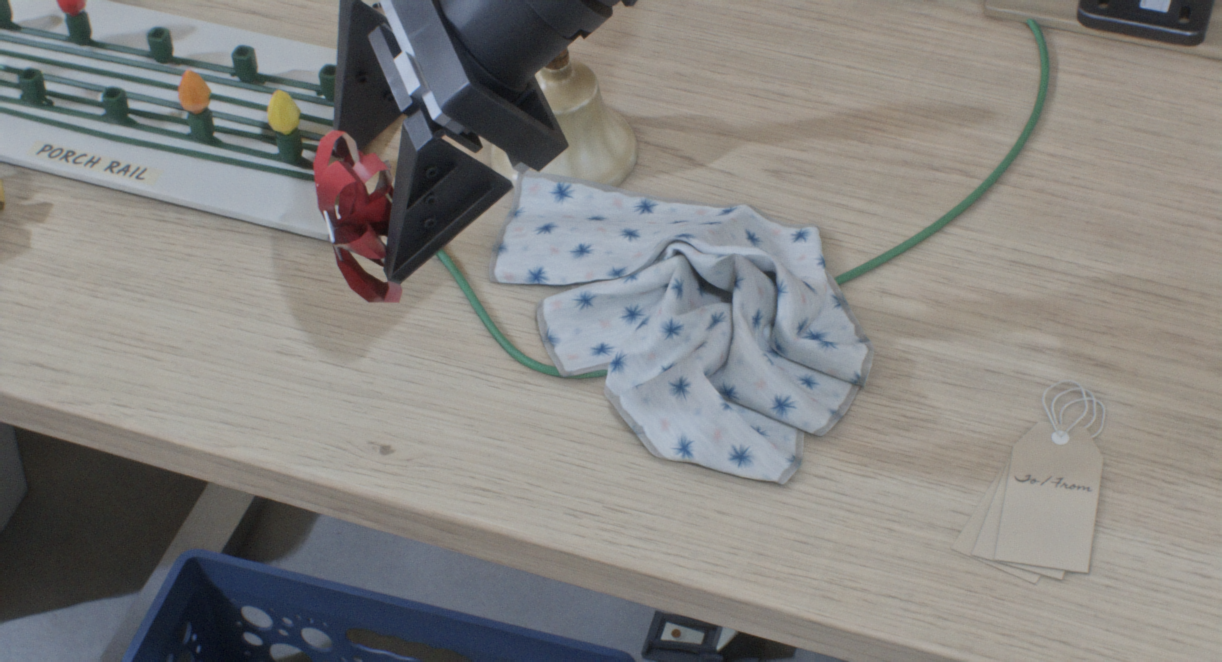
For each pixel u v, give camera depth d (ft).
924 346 4.171
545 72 4.364
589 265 4.278
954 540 3.892
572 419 4.108
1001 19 4.726
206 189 4.484
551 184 4.436
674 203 4.431
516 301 4.297
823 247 4.342
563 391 4.151
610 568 3.917
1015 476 3.960
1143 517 3.899
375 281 3.859
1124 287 4.236
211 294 4.352
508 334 4.246
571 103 4.369
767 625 3.870
